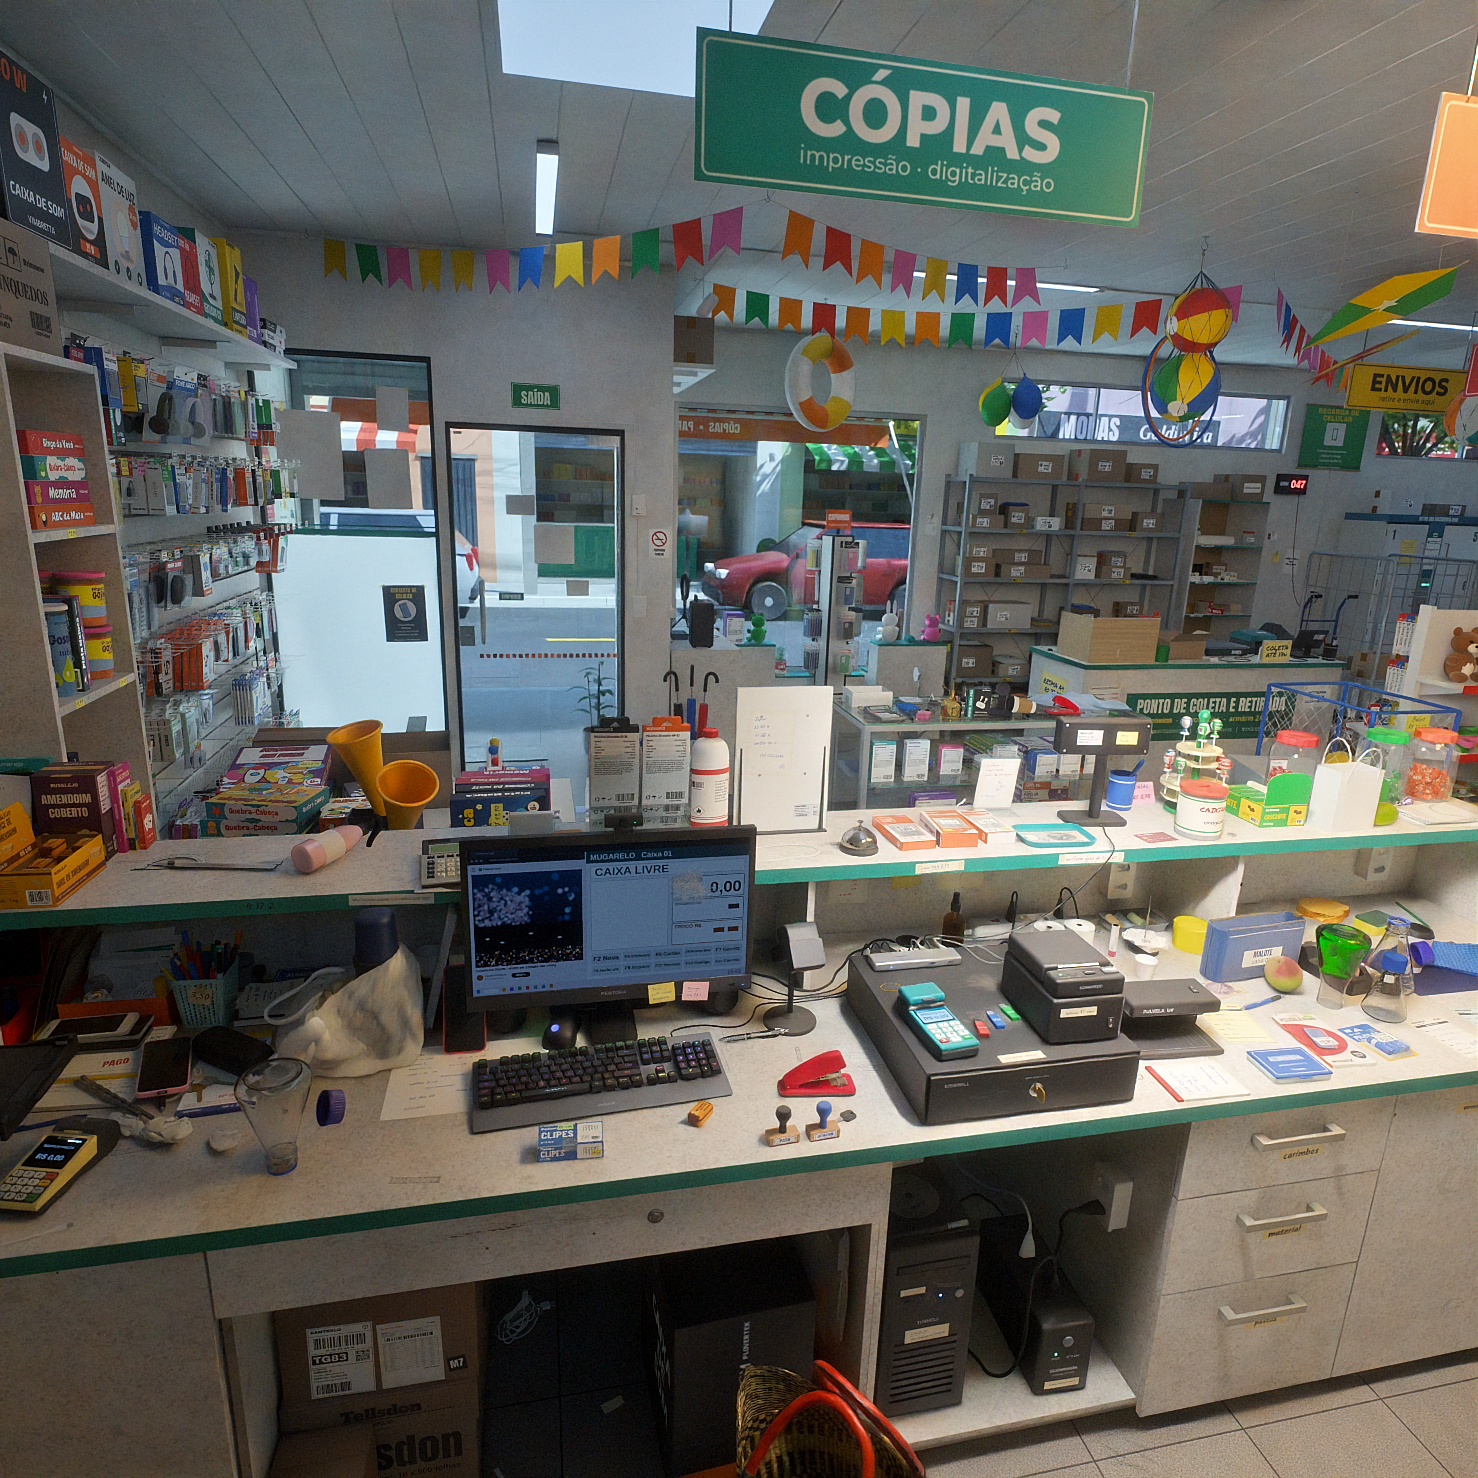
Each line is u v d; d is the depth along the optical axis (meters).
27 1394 1.363
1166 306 5.353
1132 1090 1.703
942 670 7.184
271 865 1.846
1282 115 2.678
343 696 5.001
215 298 3.458
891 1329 1.780
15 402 2.057
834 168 1.745
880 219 3.842
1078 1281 2.114
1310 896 2.630
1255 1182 1.809
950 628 7.171
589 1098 1.656
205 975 1.838
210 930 1.988
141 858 1.872
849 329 4.875
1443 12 2.095
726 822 2.091
